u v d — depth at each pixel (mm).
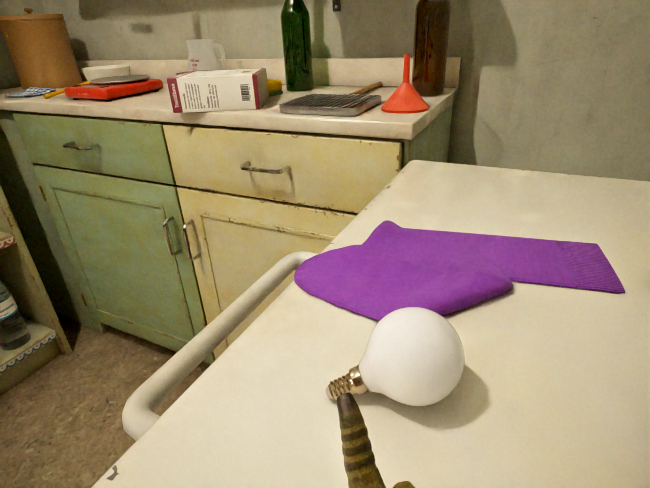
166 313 1318
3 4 1440
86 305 1532
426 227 421
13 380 1392
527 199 473
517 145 1040
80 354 1523
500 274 332
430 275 333
